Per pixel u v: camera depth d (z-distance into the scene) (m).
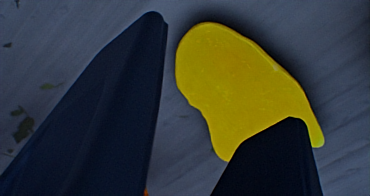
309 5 0.174
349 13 0.175
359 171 0.242
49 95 0.224
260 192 0.080
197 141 0.238
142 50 0.062
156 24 0.066
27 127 0.242
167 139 0.239
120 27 0.190
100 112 0.056
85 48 0.200
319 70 0.196
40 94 0.224
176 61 0.192
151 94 0.059
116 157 0.051
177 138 0.237
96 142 0.051
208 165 0.251
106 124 0.053
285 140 0.081
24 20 0.192
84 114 0.062
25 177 0.065
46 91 0.222
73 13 0.187
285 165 0.079
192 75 0.196
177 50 0.188
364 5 0.171
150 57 0.062
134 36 0.065
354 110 0.211
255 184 0.082
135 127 0.055
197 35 0.181
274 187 0.078
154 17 0.067
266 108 0.207
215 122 0.215
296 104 0.202
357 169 0.241
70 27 0.192
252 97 0.204
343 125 0.219
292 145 0.080
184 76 0.197
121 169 0.051
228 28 0.176
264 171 0.081
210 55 0.190
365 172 0.242
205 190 0.269
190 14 0.182
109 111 0.054
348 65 0.192
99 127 0.053
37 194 0.059
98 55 0.073
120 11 0.184
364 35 0.181
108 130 0.052
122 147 0.052
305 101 0.198
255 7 0.177
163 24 0.068
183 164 0.253
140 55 0.061
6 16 0.192
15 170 0.068
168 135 0.236
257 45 0.180
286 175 0.078
